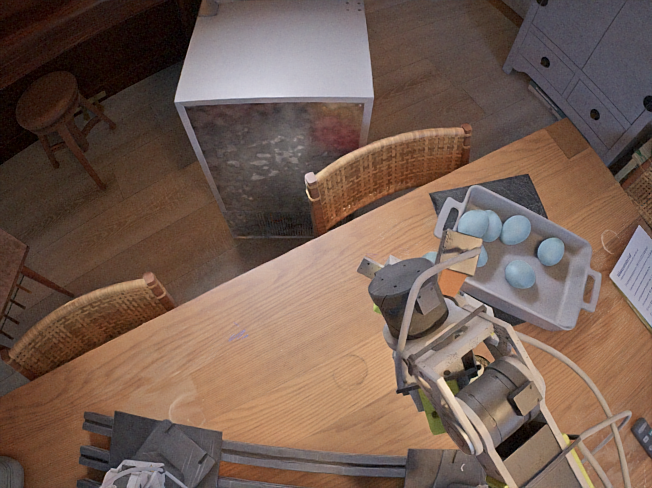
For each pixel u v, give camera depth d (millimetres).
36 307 1640
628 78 1447
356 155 985
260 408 812
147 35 1813
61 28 1257
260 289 902
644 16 1247
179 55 2030
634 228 965
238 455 740
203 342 858
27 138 1841
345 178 1017
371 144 995
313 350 856
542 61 1828
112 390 814
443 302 368
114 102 2053
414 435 793
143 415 798
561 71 1782
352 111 1024
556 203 986
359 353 854
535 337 863
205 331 867
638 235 936
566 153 1045
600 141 1780
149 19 1740
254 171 1280
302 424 801
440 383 299
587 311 883
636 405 795
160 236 1769
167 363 840
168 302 923
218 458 730
